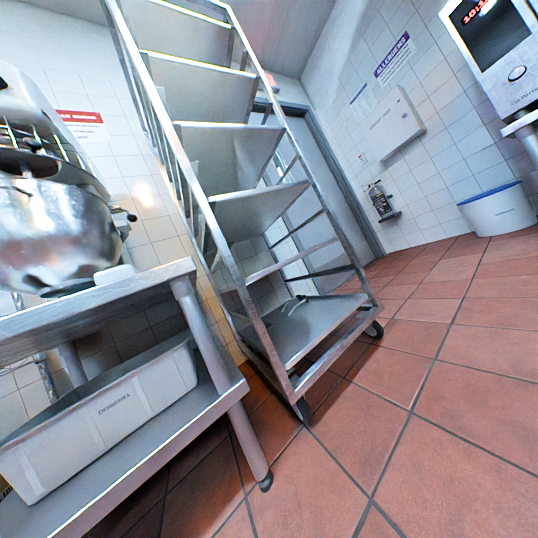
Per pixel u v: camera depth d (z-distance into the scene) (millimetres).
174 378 452
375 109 1540
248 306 436
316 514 310
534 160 745
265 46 1706
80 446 352
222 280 1077
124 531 424
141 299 464
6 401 621
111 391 388
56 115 560
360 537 268
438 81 1284
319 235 1680
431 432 347
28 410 636
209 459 509
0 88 430
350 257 670
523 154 1110
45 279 403
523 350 415
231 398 384
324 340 844
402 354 560
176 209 1069
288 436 469
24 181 389
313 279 1387
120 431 385
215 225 455
